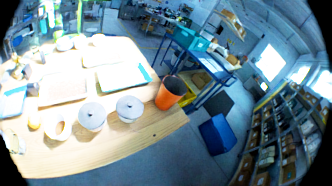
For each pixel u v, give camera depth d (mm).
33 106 161
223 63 1276
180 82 399
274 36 2522
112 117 316
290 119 956
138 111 299
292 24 886
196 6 5542
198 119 1677
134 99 322
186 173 970
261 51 3413
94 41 487
